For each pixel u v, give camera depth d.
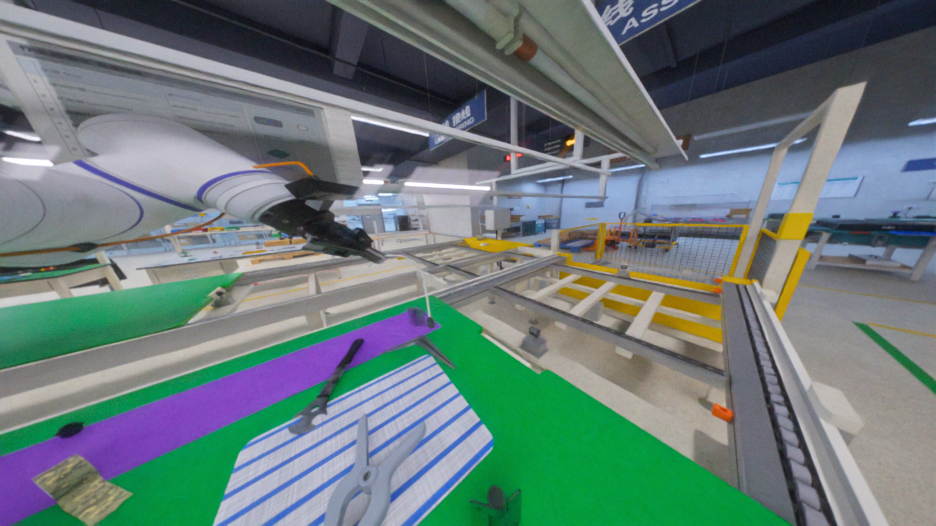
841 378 0.990
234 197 0.223
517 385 0.437
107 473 0.309
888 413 0.823
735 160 4.732
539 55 0.339
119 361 0.660
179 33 2.265
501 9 0.274
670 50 1.817
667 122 5.433
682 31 1.650
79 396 1.054
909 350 1.151
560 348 1.276
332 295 1.021
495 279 1.182
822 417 0.350
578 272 1.308
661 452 0.310
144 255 5.615
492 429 0.351
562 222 8.193
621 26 0.838
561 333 1.428
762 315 0.706
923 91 3.214
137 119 0.206
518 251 1.981
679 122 5.268
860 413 0.827
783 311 0.938
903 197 3.488
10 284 1.481
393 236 3.692
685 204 5.402
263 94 0.345
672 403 0.898
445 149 4.528
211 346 1.432
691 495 0.263
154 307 0.912
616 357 1.183
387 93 3.690
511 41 0.308
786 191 4.317
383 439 0.341
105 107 0.260
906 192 3.462
